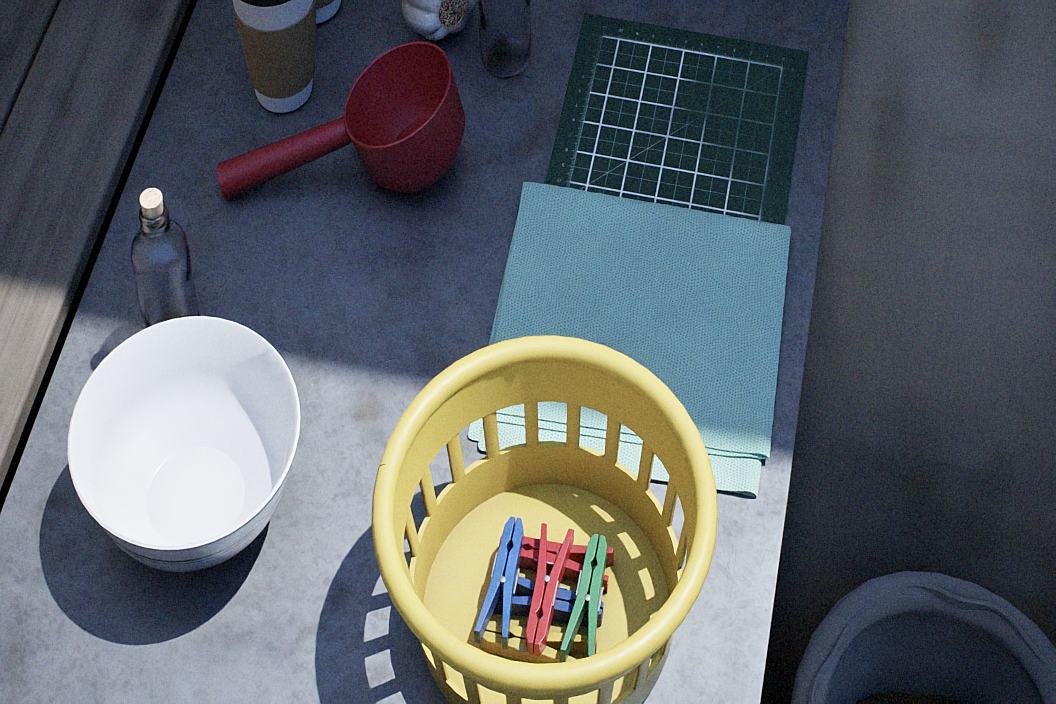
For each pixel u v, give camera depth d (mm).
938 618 1871
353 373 1353
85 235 1409
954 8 1556
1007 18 1549
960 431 1834
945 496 1891
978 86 1596
